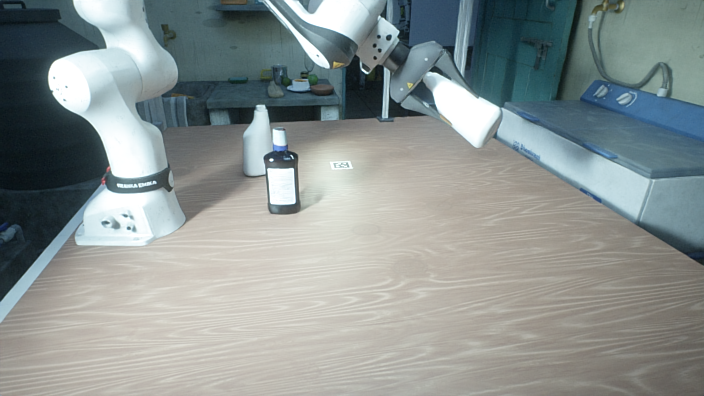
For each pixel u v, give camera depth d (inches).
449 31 163.22
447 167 51.38
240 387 22.22
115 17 28.92
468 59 234.01
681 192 44.18
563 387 22.40
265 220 38.82
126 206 34.27
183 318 26.94
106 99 29.58
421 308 28.00
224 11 99.61
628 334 25.99
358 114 192.36
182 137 61.35
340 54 28.08
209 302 28.37
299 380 22.66
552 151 58.04
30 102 77.26
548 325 26.65
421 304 28.37
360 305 28.22
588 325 26.68
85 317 26.94
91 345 24.80
